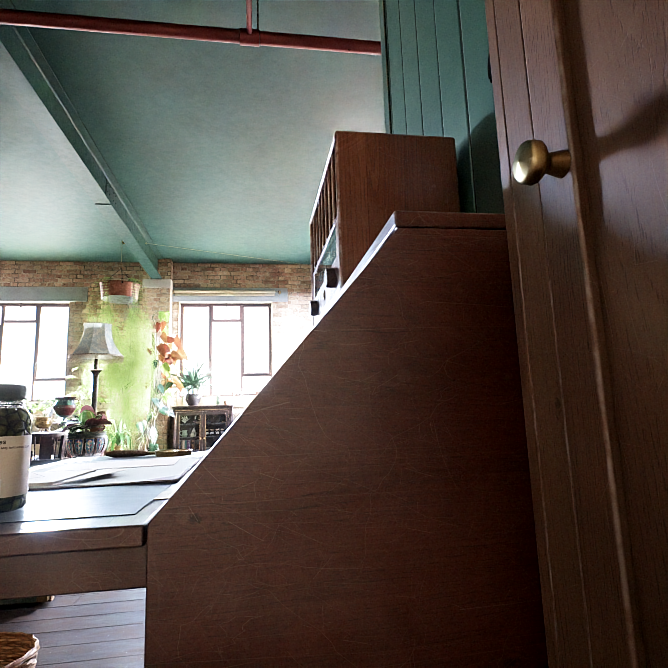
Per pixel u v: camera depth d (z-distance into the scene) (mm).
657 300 268
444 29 1089
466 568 448
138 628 2058
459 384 476
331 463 445
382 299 479
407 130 1359
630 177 286
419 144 967
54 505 522
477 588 446
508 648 442
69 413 6679
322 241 1146
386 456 454
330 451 447
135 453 1179
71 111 4369
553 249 347
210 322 8776
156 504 509
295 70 3968
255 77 4034
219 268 8835
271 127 4741
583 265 316
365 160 943
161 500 533
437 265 494
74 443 4195
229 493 427
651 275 272
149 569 408
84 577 420
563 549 341
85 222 6841
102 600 2395
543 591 365
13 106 4294
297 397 450
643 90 276
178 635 403
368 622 427
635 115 282
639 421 281
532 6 370
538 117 364
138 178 5650
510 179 409
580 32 329
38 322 8344
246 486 431
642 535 279
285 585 422
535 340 373
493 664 437
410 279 487
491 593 448
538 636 447
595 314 309
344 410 455
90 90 4122
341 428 452
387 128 1542
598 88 312
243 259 8692
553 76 345
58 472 800
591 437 309
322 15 3430
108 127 4649
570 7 339
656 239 268
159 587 407
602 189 309
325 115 4581
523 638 445
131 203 6294
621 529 288
